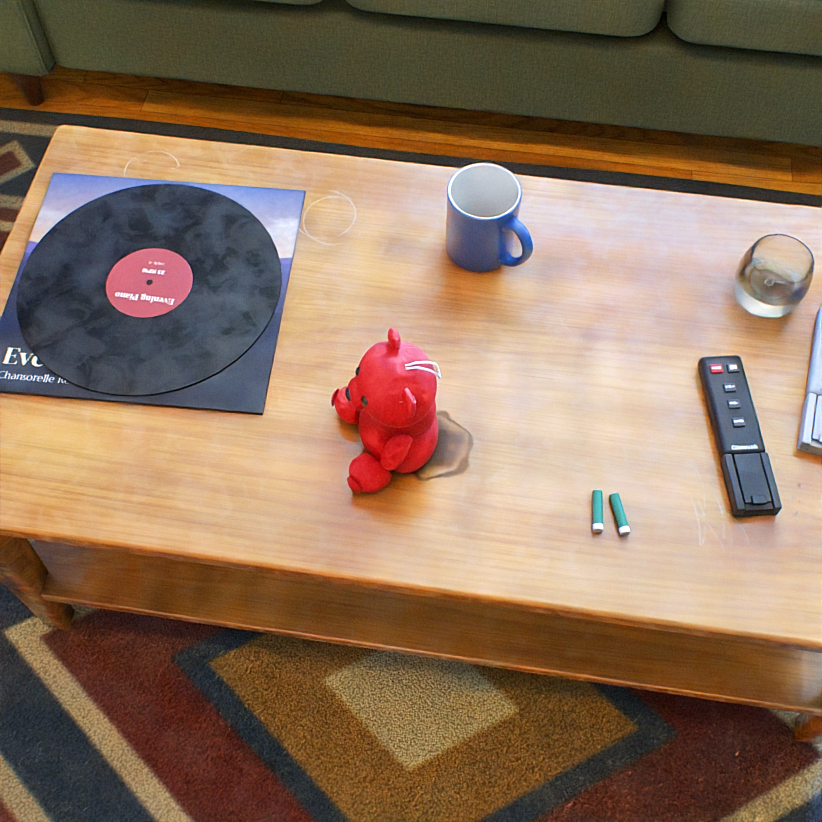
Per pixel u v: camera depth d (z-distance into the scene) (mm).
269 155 1288
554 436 1083
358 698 1371
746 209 1238
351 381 977
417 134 1898
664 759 1329
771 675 1246
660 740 1341
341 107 1934
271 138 1888
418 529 1030
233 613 1290
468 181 1165
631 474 1059
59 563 1326
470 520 1035
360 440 1082
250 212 1232
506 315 1162
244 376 1117
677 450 1073
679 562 1010
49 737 1348
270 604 1296
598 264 1197
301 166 1278
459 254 1173
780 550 1016
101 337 1142
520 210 1239
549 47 1607
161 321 1153
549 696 1370
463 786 1314
